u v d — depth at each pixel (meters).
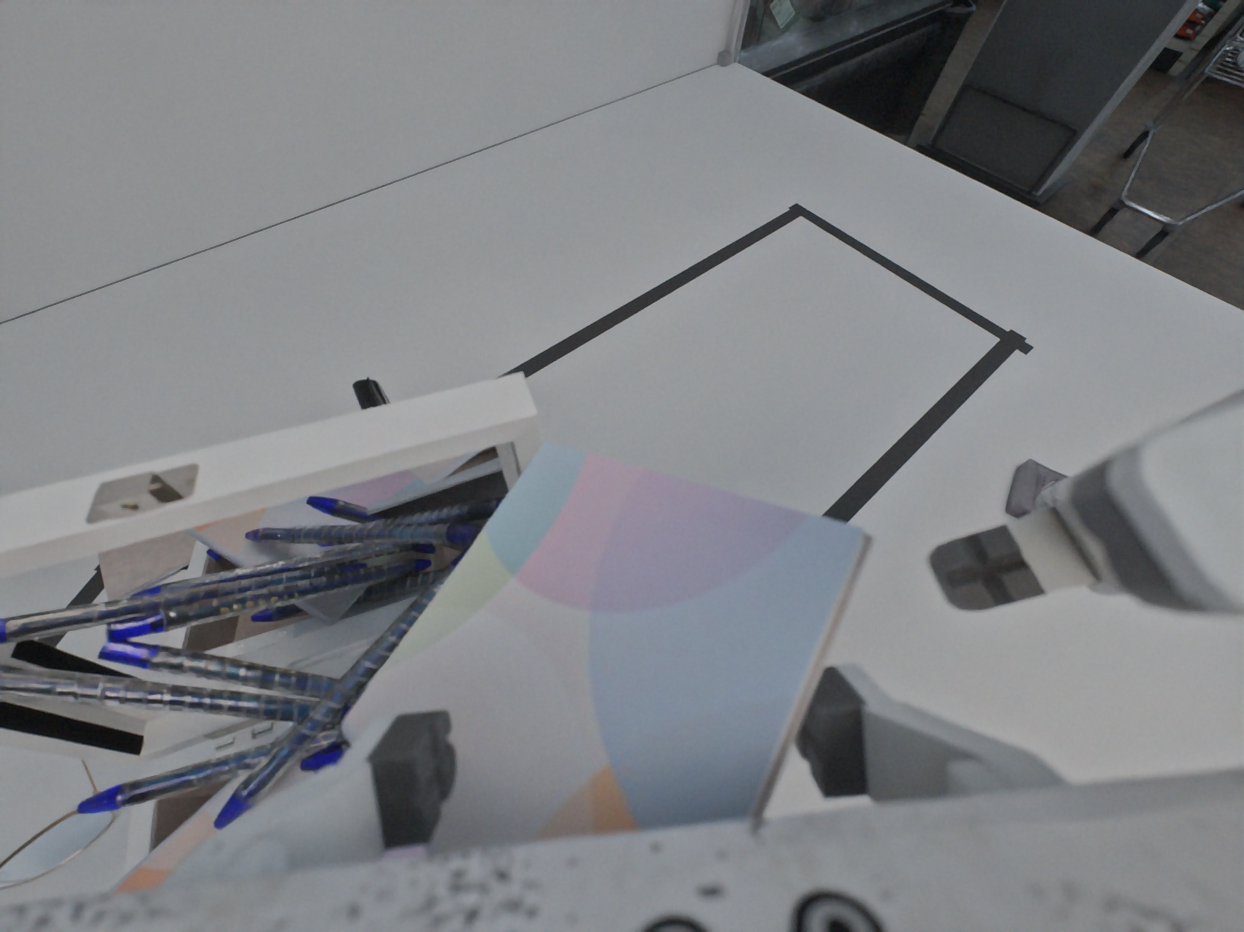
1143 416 0.527
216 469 0.153
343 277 0.585
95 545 0.145
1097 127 2.157
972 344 0.573
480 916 0.051
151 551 0.177
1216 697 0.384
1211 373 0.565
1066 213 2.344
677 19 0.812
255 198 0.597
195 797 0.271
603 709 0.104
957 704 0.373
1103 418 0.524
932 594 0.417
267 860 0.070
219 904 0.056
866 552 0.106
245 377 0.503
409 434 0.162
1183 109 2.957
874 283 0.621
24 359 0.502
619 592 0.119
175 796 0.256
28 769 0.329
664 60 0.847
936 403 0.524
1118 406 0.533
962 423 0.512
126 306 0.545
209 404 0.484
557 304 0.577
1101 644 0.401
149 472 0.143
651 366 0.534
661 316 0.575
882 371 0.545
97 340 0.519
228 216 0.591
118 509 0.139
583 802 0.095
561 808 0.096
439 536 0.230
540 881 0.054
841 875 0.051
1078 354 0.571
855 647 0.391
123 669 0.221
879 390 0.531
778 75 1.614
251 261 0.592
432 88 0.643
